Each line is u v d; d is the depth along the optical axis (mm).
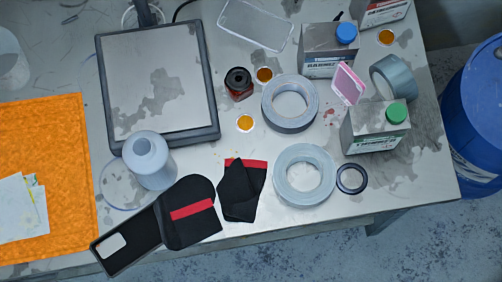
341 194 1548
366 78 1611
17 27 1631
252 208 1520
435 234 2432
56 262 1509
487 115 1922
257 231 1527
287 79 1556
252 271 2397
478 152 1996
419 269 2404
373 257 2412
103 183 1549
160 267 2398
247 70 1540
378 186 1552
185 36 1543
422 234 2432
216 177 1554
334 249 2417
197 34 1557
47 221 1522
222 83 1605
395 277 2397
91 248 1497
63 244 1513
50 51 1619
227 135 1577
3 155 1557
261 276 2393
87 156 1558
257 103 1595
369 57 1623
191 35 1544
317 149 1521
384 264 2407
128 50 1534
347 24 1436
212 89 1530
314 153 1519
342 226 2249
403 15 1615
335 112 1591
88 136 1573
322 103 1596
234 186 1535
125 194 1544
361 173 1559
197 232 1509
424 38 2449
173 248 1505
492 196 2465
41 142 1564
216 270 2397
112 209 1536
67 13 1641
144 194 1544
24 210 1525
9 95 1594
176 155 1565
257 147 1571
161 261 2236
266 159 1565
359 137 1417
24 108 1582
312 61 1492
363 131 1403
